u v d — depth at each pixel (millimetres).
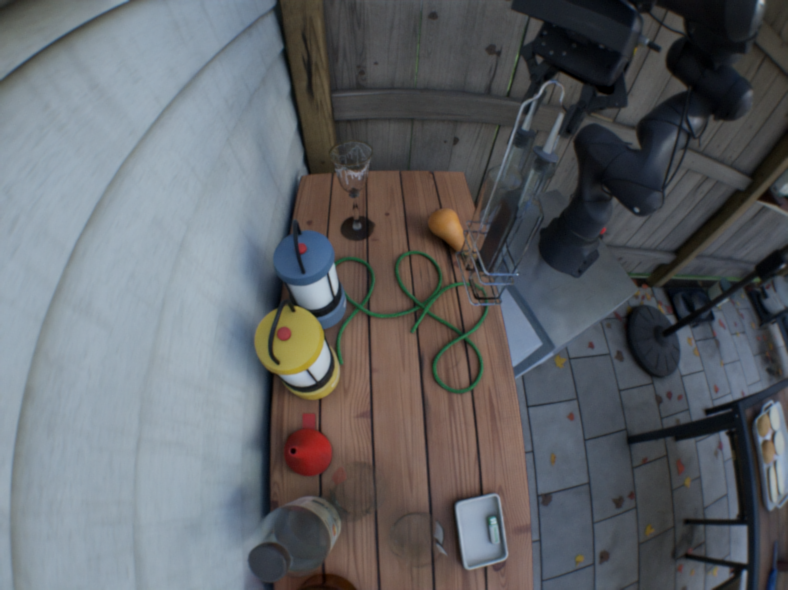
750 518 459
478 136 921
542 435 1316
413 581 384
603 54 194
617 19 166
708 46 212
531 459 1267
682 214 1164
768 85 413
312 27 526
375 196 736
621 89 210
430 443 491
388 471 470
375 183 757
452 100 769
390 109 799
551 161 277
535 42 237
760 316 1615
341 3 531
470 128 894
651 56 542
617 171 493
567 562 1022
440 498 449
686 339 1527
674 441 1240
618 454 1244
